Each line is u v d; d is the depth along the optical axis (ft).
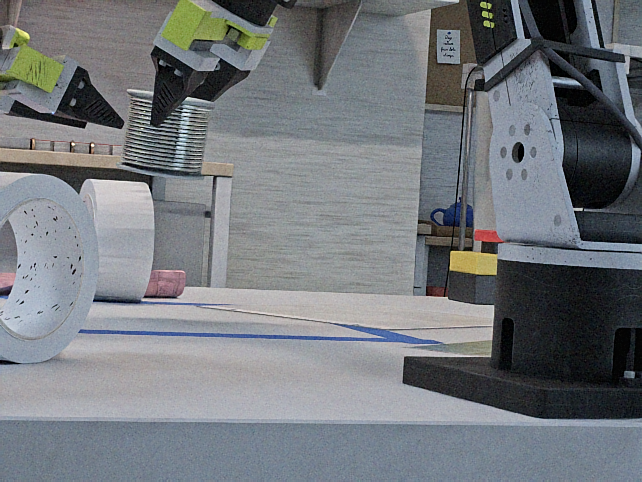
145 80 7.712
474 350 3.888
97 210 4.660
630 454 2.705
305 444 2.508
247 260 7.913
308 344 3.796
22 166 7.542
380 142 8.110
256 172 7.908
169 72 4.055
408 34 8.134
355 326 4.399
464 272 5.839
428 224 18.169
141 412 2.479
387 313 4.943
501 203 3.033
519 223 2.981
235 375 3.059
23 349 3.035
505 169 3.026
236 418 2.477
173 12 3.888
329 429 2.521
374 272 8.129
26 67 3.758
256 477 2.483
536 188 2.940
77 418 2.388
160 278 5.052
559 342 2.853
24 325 3.136
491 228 8.475
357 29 8.045
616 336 2.922
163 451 2.432
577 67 3.156
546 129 2.921
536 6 3.229
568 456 2.666
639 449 2.711
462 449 2.600
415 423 2.571
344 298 5.643
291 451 2.501
